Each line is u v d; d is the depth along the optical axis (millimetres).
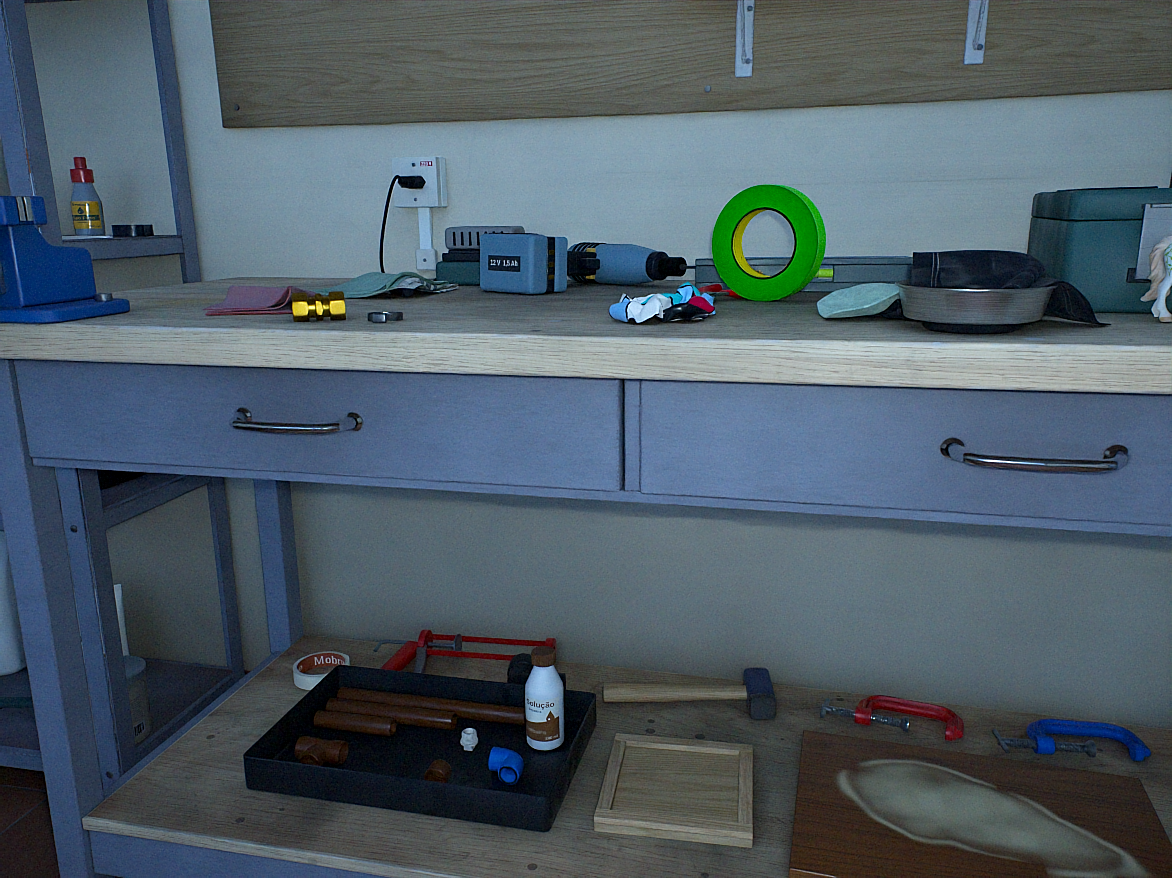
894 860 1086
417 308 1083
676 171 1408
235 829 1180
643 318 905
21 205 942
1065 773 1247
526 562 1626
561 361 846
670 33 1350
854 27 1291
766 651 1558
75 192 1548
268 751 1306
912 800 1192
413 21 1435
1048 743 1301
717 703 1454
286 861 1156
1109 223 913
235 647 1784
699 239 1424
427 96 1457
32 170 1286
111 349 959
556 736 1323
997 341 764
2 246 976
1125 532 832
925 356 770
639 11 1353
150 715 1601
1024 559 1421
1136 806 1181
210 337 928
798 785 1224
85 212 1551
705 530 1533
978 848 1106
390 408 962
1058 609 1427
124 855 1218
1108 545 1388
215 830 1179
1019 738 1317
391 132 1501
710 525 1529
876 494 862
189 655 1853
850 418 851
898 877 1059
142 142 1611
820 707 1440
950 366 767
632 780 1243
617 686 1453
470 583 1663
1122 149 1264
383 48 1456
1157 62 1219
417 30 1436
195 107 1572
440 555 1664
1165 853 1099
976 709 1431
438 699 1421
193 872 1197
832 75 1312
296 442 998
